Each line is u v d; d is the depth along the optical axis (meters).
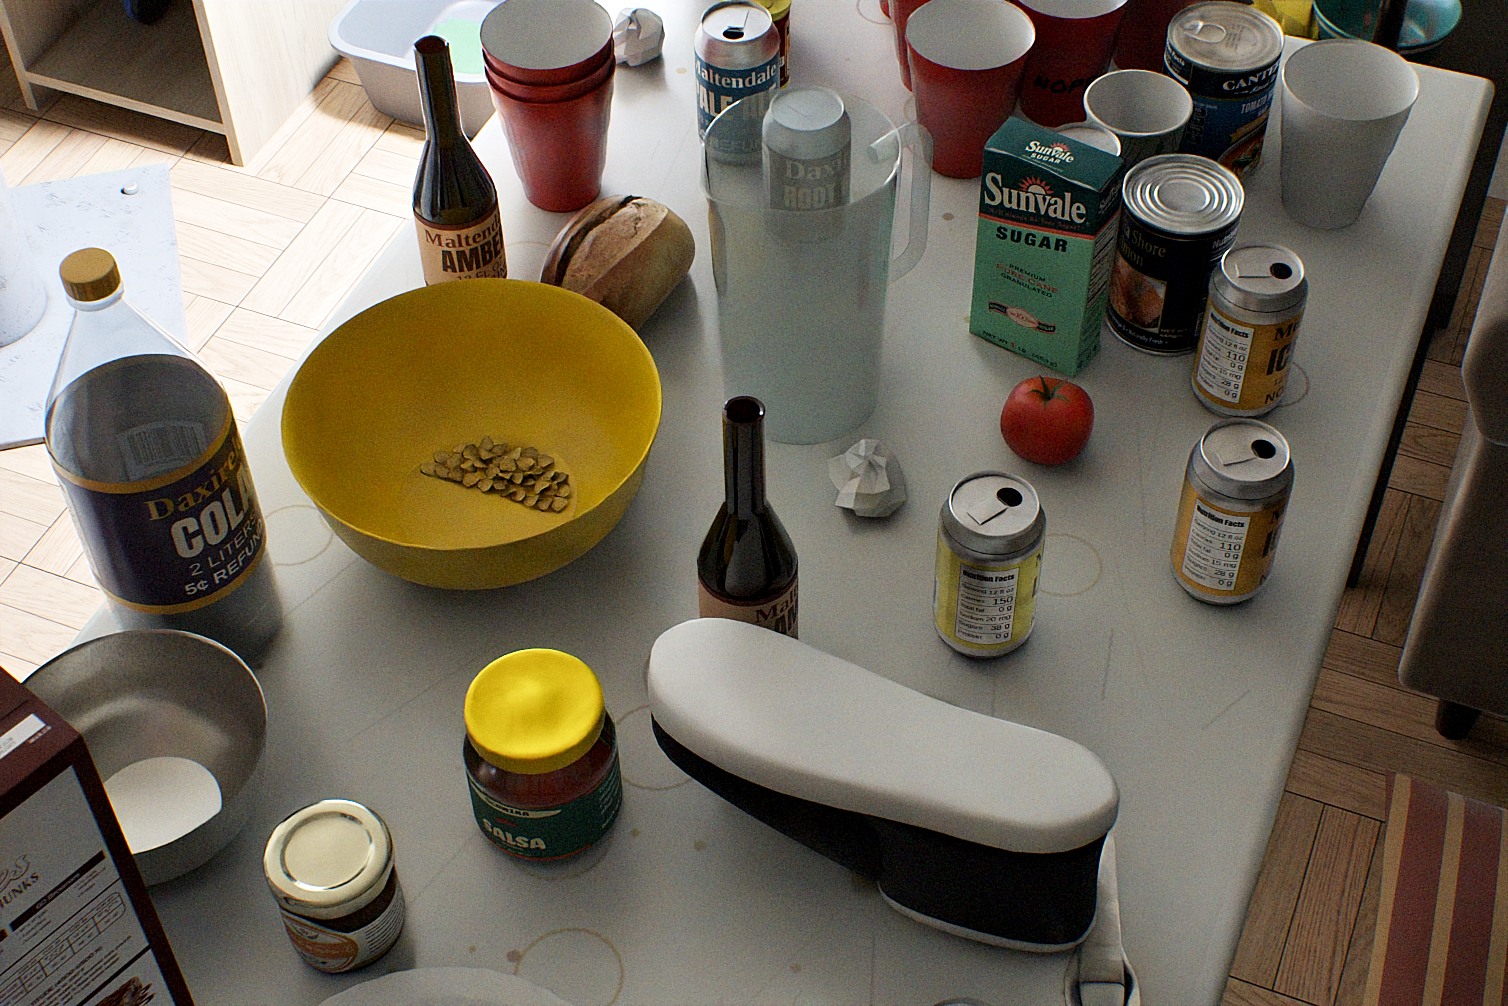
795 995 1.214
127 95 2.889
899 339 1.575
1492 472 1.898
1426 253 1.630
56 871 1.031
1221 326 1.452
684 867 1.272
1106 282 1.510
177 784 1.316
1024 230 1.475
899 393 1.537
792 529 1.451
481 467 1.492
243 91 2.835
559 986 1.220
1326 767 2.206
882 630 1.391
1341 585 1.416
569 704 1.225
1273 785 1.306
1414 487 2.466
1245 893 1.257
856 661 1.374
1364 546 2.312
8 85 3.020
